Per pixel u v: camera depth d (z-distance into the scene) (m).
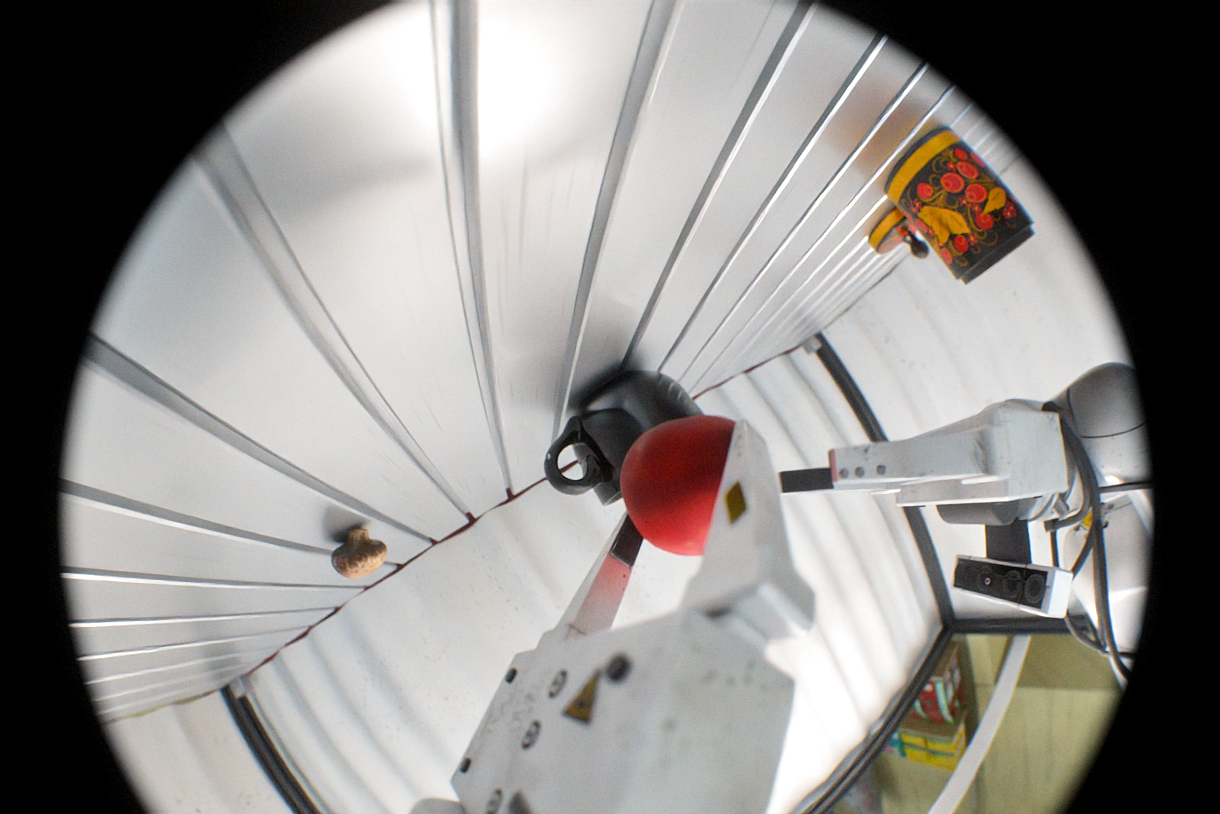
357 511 0.224
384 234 0.073
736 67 0.055
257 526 0.142
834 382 0.644
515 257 0.117
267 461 0.119
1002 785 0.704
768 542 0.080
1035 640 0.712
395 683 0.395
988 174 0.079
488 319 0.144
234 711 0.290
